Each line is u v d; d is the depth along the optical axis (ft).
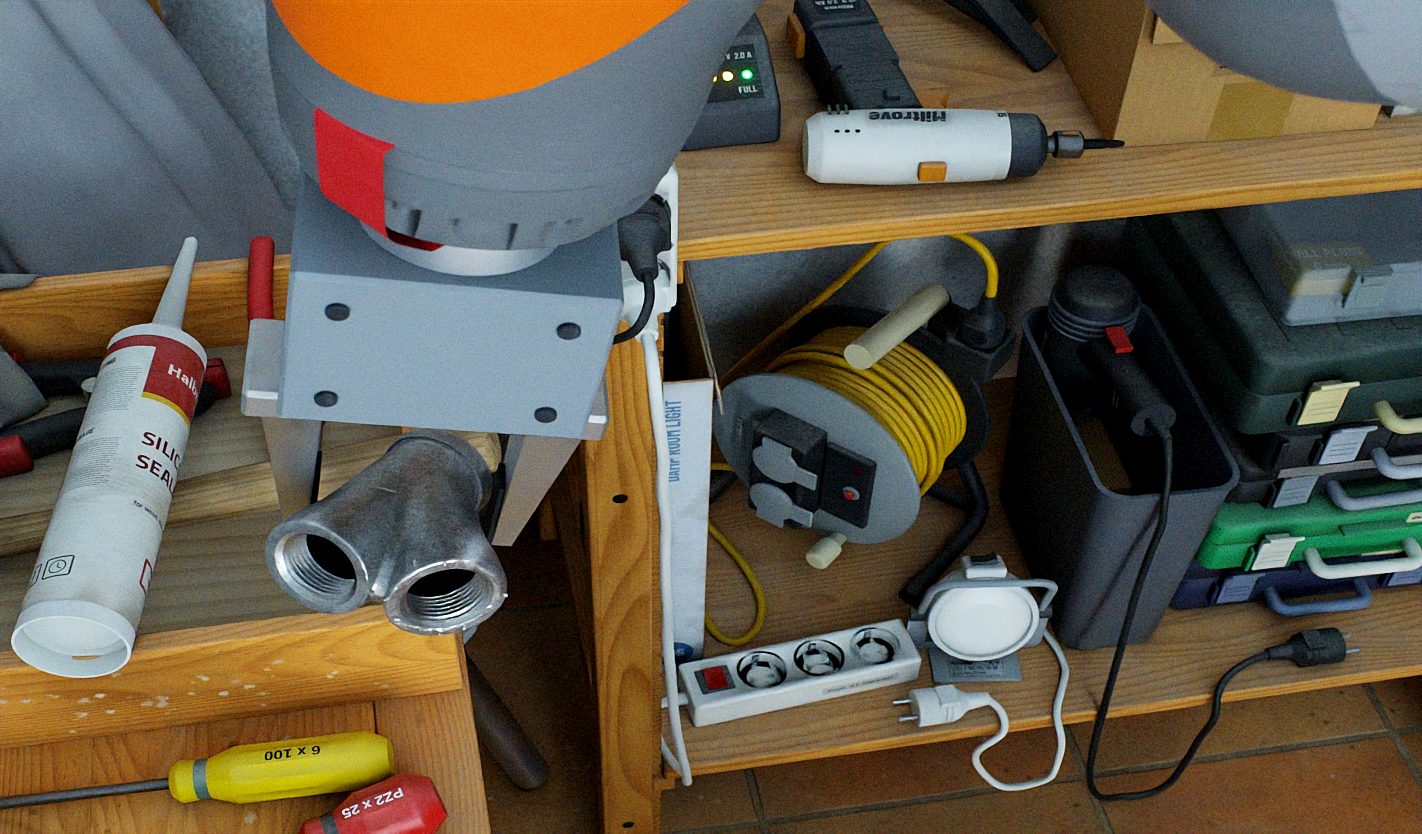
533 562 6.674
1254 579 5.548
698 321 4.610
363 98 1.309
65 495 2.786
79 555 2.668
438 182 1.357
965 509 5.954
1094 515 5.033
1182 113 3.776
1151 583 5.302
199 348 3.108
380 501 1.848
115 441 2.854
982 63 4.042
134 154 4.038
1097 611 5.388
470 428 1.682
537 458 1.828
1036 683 5.498
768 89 3.756
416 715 2.924
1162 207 3.749
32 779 2.824
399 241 1.450
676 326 5.052
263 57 5.046
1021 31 4.019
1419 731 6.231
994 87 3.978
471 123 1.299
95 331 3.397
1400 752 6.168
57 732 2.850
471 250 1.518
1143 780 6.060
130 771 2.838
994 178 3.681
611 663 4.735
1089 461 4.995
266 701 2.885
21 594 3.050
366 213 1.406
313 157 1.409
